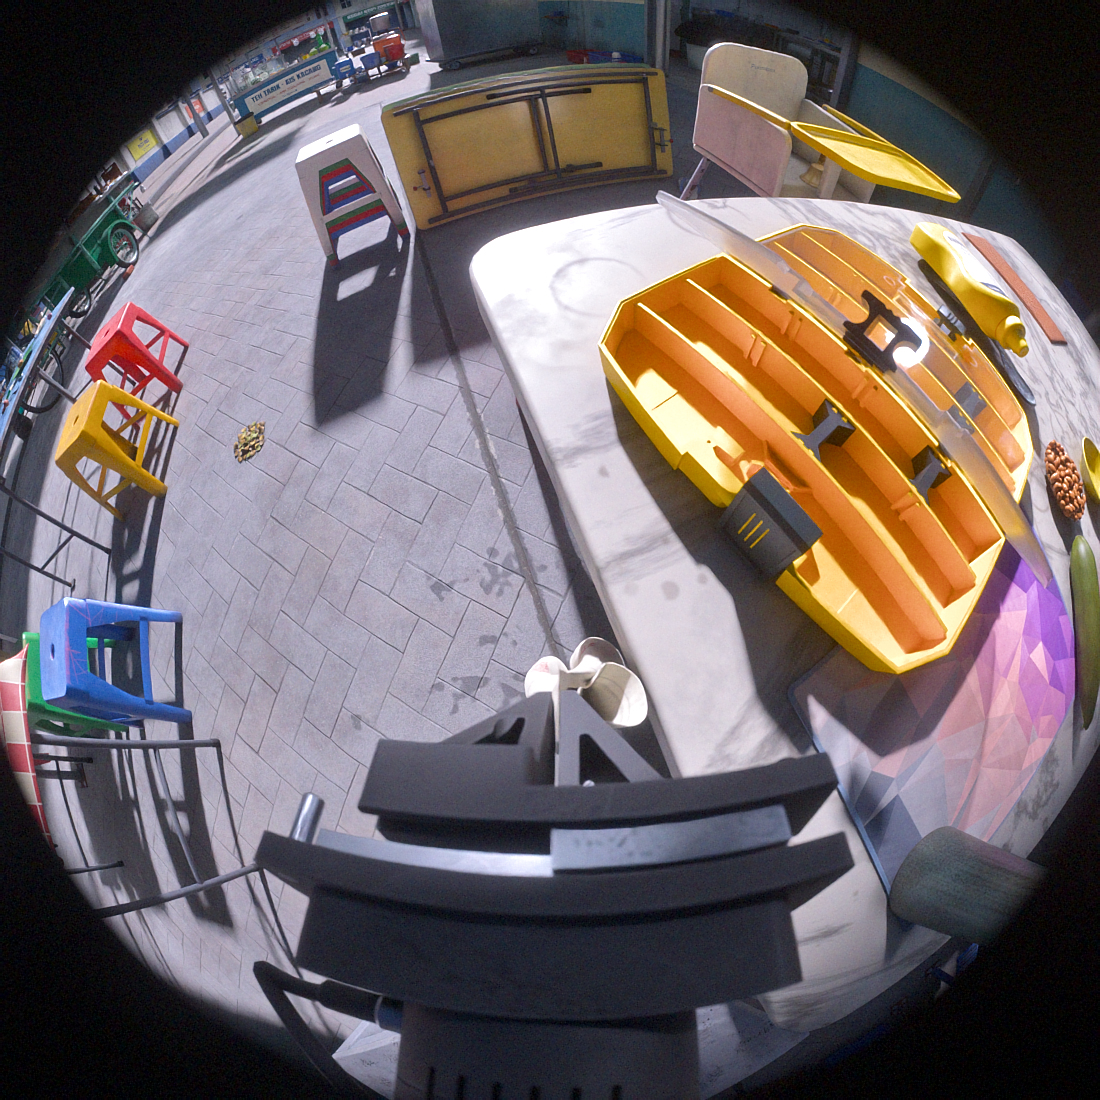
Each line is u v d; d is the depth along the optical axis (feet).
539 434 0.876
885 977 0.419
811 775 0.207
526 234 1.080
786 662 0.698
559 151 4.437
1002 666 0.623
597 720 0.367
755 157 2.028
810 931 0.518
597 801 0.217
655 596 0.751
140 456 3.514
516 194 4.790
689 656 0.716
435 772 0.238
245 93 8.977
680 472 0.817
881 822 0.571
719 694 0.692
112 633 3.073
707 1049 0.579
